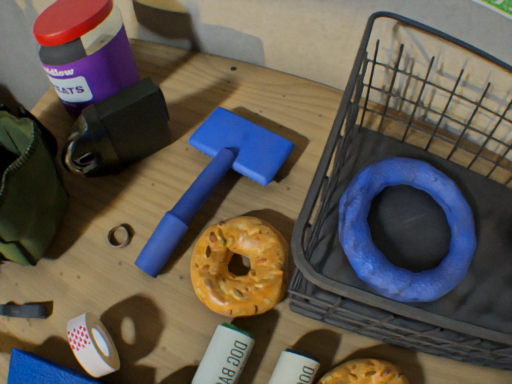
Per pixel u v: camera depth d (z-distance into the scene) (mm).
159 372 262
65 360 260
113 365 238
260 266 284
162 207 339
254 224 303
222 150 333
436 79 342
